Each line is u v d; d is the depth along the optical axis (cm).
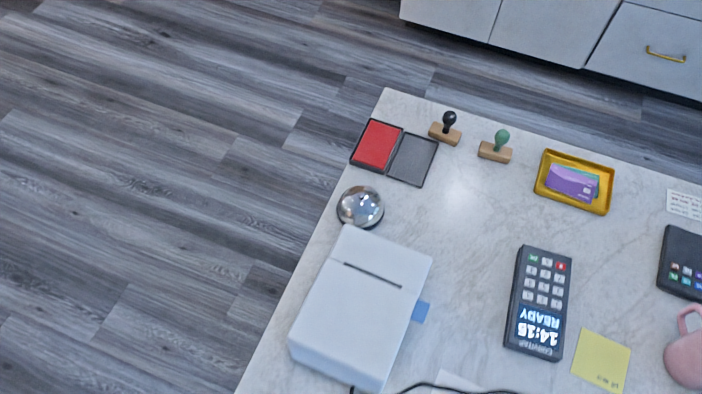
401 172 90.3
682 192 89.8
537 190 87.8
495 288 79.6
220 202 175.7
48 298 156.5
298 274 80.1
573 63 200.4
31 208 172.8
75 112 195.1
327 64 211.6
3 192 175.8
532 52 203.6
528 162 92.5
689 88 189.9
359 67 211.1
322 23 224.6
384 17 227.7
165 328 152.5
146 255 164.7
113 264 162.8
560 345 72.0
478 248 83.2
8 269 161.1
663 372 73.5
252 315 155.2
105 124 192.4
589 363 73.8
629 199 88.8
